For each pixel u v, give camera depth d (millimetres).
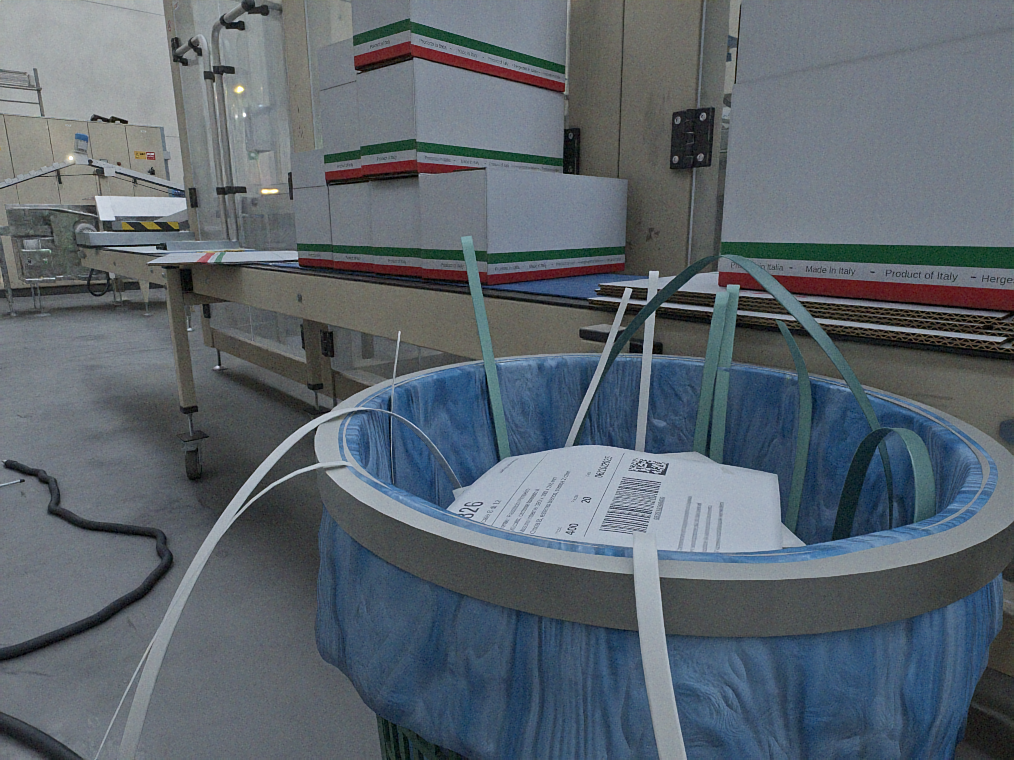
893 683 260
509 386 613
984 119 486
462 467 587
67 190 7593
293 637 1254
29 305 6676
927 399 510
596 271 1186
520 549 258
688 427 621
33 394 3101
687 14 1123
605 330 670
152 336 4725
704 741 248
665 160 1203
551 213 1061
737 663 244
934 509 337
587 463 497
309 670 1161
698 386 609
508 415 619
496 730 279
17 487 1990
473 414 590
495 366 601
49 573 1493
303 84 2224
